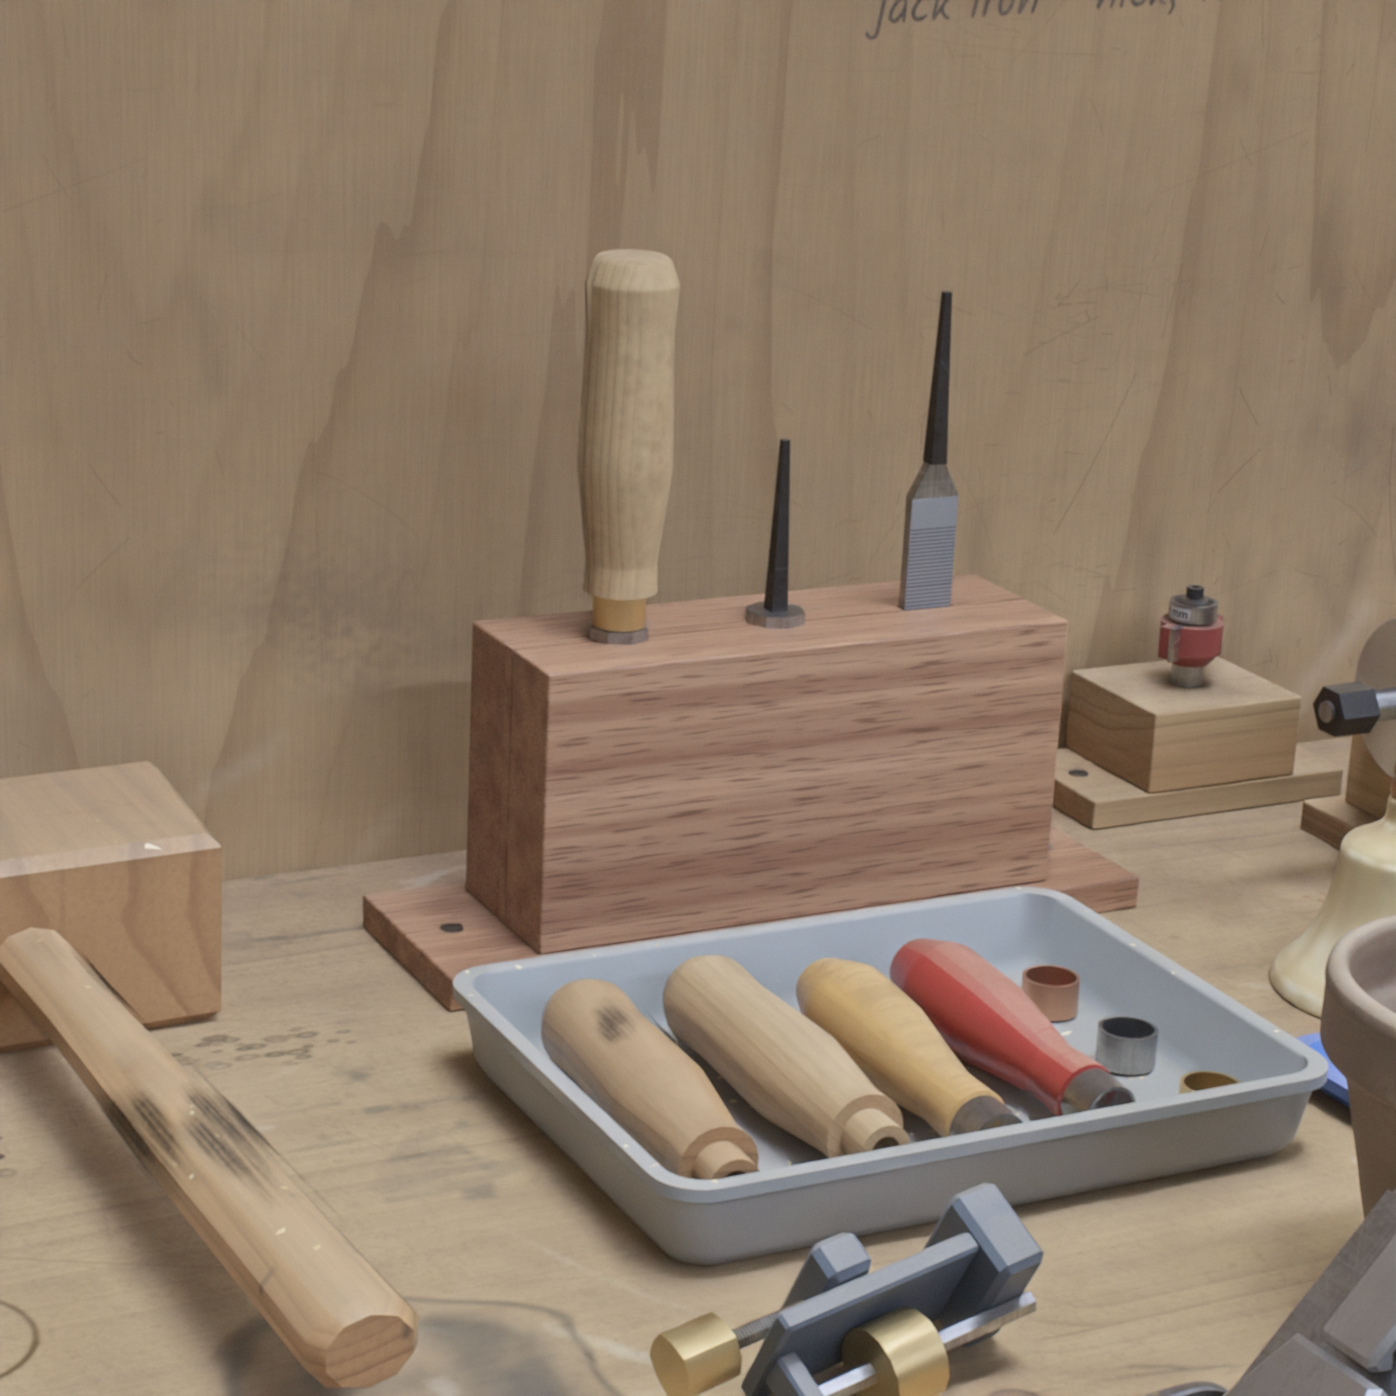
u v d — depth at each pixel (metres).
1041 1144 0.914
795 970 1.049
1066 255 1.231
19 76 1.029
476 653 1.082
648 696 1.049
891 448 1.220
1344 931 1.075
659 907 1.075
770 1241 0.883
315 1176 0.925
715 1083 0.991
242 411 1.097
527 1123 0.965
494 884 1.088
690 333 1.166
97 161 1.048
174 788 1.127
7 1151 0.931
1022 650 1.112
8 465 1.065
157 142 1.055
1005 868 1.137
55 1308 0.845
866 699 1.088
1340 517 1.330
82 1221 0.892
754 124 1.153
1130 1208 0.929
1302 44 1.251
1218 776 1.257
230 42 1.057
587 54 1.116
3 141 1.032
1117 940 1.050
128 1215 0.897
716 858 1.080
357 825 1.164
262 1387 0.811
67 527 1.081
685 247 1.155
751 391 1.185
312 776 1.150
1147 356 1.262
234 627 1.119
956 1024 0.998
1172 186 1.243
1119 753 1.259
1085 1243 0.907
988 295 1.220
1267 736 1.262
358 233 1.097
